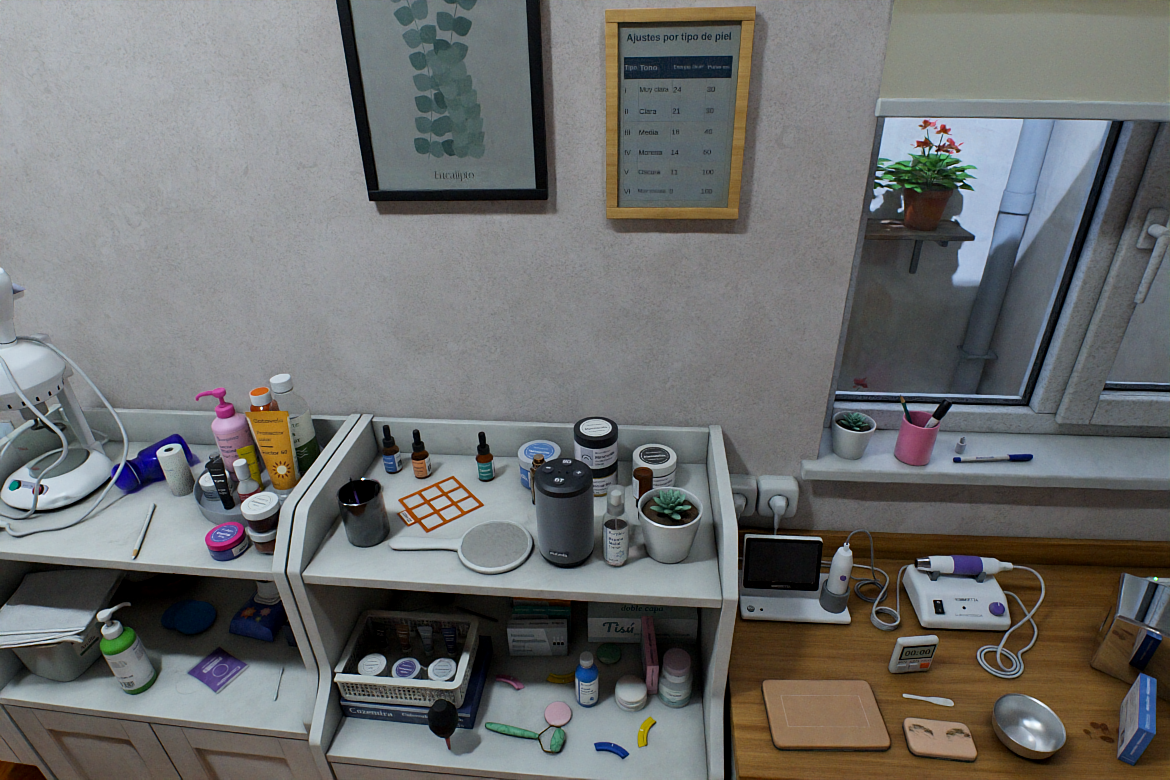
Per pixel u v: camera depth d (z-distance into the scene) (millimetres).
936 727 999
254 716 1179
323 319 1218
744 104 956
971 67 901
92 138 1089
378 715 1163
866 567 1319
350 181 1086
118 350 1297
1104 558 1288
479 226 1103
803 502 1315
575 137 1018
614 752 1104
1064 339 1215
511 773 1084
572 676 1243
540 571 1023
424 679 1189
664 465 1157
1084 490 1238
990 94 915
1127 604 1049
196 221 1146
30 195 1151
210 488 1173
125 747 1257
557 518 974
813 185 1018
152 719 1184
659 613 1286
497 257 1126
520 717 1172
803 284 1097
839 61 931
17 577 1264
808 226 1050
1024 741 983
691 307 1137
